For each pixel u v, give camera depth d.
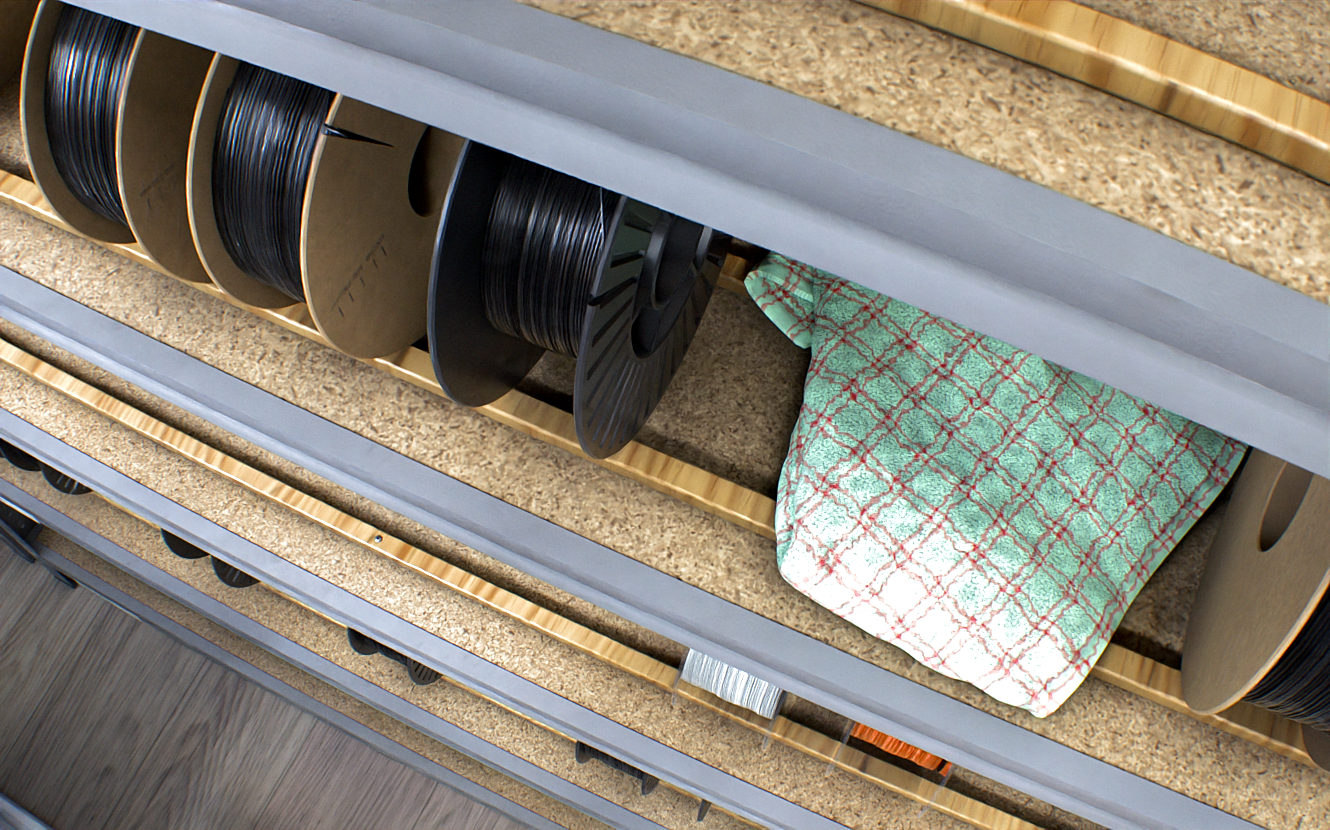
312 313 0.502
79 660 1.635
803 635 0.545
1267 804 0.508
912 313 0.580
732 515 0.564
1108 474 0.558
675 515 0.574
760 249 0.649
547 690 0.858
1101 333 0.268
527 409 0.586
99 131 0.506
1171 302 0.248
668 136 0.279
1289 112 0.259
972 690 0.535
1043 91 0.275
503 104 0.297
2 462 1.293
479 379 0.539
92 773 1.557
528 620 0.872
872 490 0.526
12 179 0.656
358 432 0.593
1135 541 0.557
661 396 0.599
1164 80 0.264
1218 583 0.523
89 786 1.549
